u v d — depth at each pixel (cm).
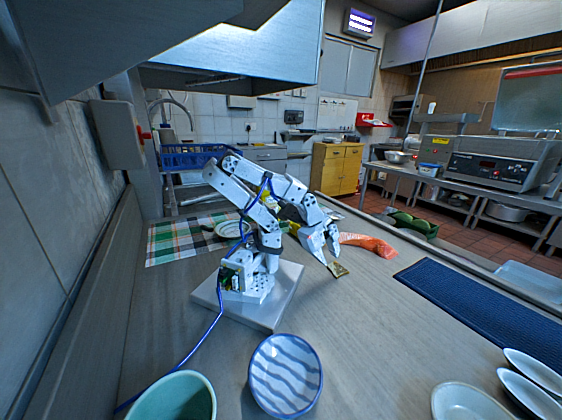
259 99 244.1
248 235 36.9
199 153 127.6
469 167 125.1
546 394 23.9
